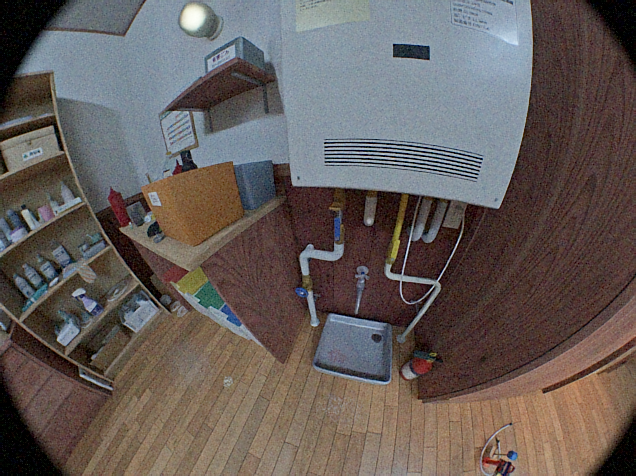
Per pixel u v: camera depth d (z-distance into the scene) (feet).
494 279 1.101
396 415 1.602
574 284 0.320
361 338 2.782
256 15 0.749
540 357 0.409
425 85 0.510
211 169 0.971
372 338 2.759
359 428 1.509
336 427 1.545
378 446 1.240
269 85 1.276
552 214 0.520
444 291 2.077
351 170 0.884
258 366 2.366
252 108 1.467
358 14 0.363
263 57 0.996
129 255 2.485
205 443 1.041
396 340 2.760
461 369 1.174
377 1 0.294
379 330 2.896
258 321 1.677
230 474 0.750
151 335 2.400
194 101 1.173
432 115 0.584
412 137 0.682
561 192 0.431
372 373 2.188
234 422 1.460
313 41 0.497
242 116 1.546
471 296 1.416
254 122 1.568
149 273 3.067
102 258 1.757
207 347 2.528
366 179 0.889
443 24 0.282
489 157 0.578
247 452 1.103
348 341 2.746
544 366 0.375
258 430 1.427
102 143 1.335
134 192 2.454
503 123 0.449
